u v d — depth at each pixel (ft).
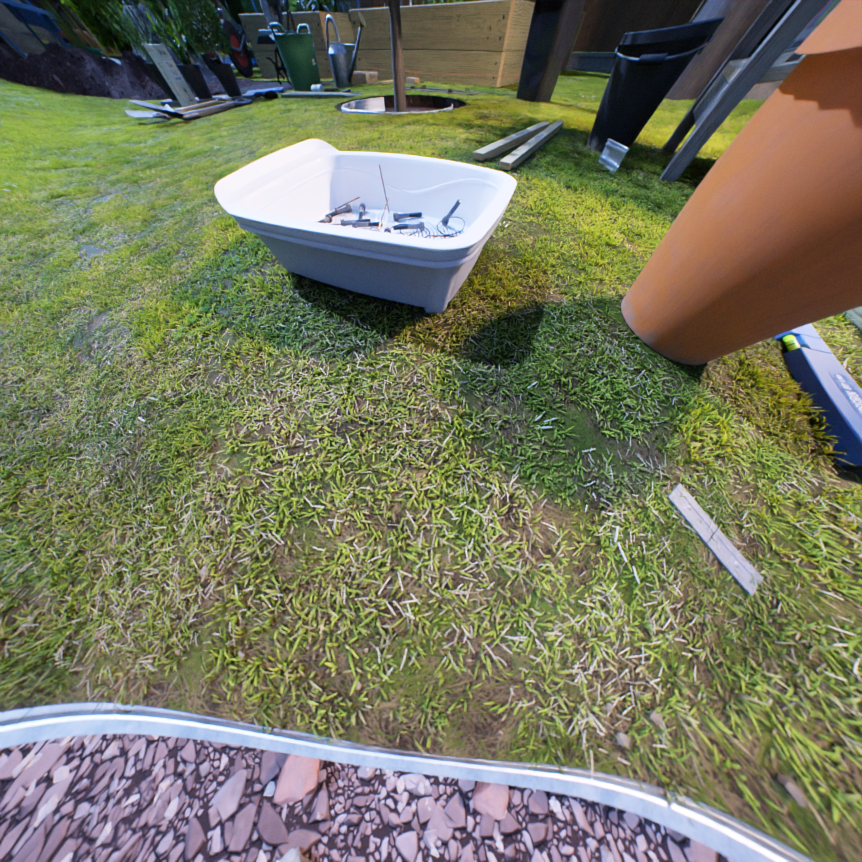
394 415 0.979
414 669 0.620
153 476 0.858
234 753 0.765
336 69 5.706
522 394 1.018
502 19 5.020
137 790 0.729
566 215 1.759
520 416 0.955
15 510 0.800
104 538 0.749
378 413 0.984
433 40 5.786
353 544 0.772
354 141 2.791
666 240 0.907
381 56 6.554
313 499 0.836
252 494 0.842
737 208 0.620
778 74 1.813
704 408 0.960
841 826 0.487
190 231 1.772
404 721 0.555
